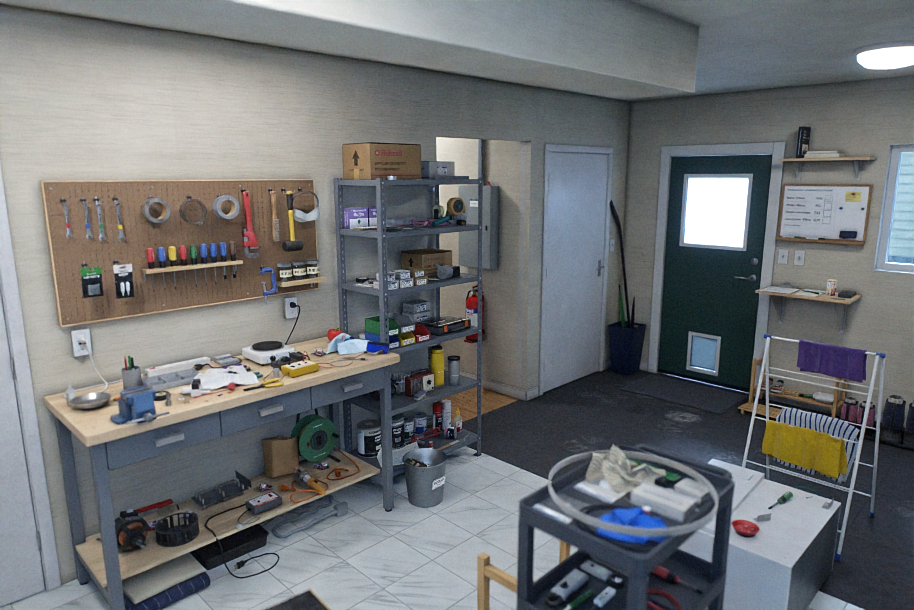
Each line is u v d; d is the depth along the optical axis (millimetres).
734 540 2602
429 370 4254
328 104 3535
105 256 2810
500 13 1938
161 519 2936
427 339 3740
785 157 4913
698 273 5543
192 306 3119
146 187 2892
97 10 1443
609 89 2801
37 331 2688
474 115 4362
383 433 3430
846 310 4769
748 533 2601
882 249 4609
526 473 3968
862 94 4500
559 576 2197
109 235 2810
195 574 2831
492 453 4256
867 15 2663
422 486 3523
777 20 2744
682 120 5445
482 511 3521
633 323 5724
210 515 3094
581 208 5443
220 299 3218
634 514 1896
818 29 2917
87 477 2911
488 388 5526
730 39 3127
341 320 3759
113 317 2869
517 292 5148
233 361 3177
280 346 3243
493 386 5479
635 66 2524
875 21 2768
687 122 5416
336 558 3093
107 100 2753
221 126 3124
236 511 3130
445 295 5761
